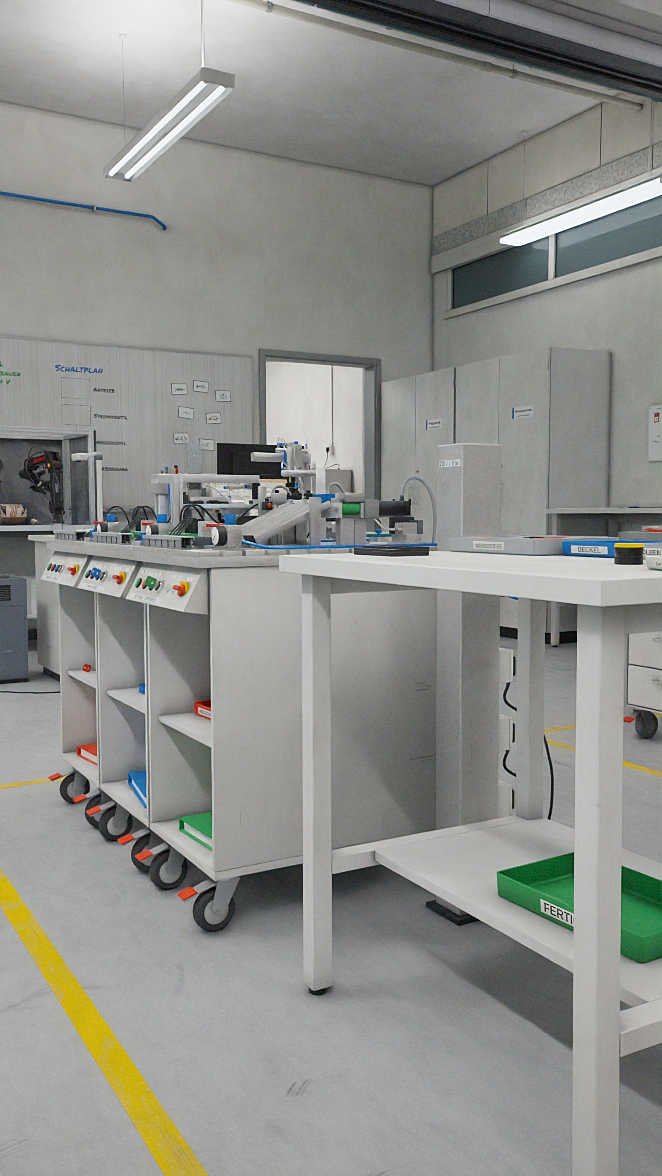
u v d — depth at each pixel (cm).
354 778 219.9
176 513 250.2
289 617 209.5
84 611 307.9
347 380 979.9
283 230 780.0
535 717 204.2
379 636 220.8
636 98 650.7
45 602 536.6
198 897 210.2
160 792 238.2
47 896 231.2
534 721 204.2
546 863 170.1
